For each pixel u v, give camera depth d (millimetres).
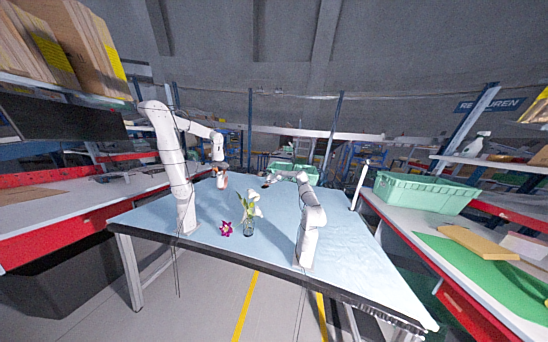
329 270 721
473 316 809
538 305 779
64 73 1062
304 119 7402
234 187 1582
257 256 752
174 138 694
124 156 1826
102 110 1479
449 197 1435
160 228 898
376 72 6275
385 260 828
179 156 722
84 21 1049
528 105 5906
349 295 631
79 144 1857
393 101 6442
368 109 6697
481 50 5682
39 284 1089
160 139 655
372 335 1234
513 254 952
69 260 1153
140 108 618
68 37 1048
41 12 1035
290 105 7347
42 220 969
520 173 5310
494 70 5768
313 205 683
